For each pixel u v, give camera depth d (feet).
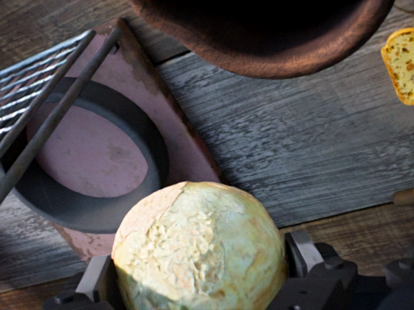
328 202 1.891
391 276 0.549
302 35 1.046
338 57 0.964
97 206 2.019
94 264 0.684
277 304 0.471
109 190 2.006
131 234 0.670
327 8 1.108
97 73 1.742
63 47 1.635
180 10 0.996
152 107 1.769
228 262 0.635
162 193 0.678
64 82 1.745
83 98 1.689
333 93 1.664
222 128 1.816
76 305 0.564
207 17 1.024
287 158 1.827
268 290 0.655
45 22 1.736
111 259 0.700
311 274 0.568
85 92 1.711
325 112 1.705
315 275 0.564
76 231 2.161
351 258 2.008
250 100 1.737
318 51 0.972
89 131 1.876
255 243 0.650
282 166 1.849
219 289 0.629
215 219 0.647
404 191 1.768
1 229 2.322
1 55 1.840
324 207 1.906
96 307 0.509
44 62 1.607
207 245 0.633
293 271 0.677
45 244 2.316
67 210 2.014
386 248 1.948
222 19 1.053
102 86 1.752
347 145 1.753
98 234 2.145
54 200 2.015
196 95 1.768
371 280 0.581
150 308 0.647
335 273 0.563
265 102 1.730
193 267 0.627
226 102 1.759
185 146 1.827
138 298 0.655
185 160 1.859
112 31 1.628
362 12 0.927
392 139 1.708
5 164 1.916
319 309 0.453
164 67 1.736
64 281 2.426
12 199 2.208
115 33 1.620
